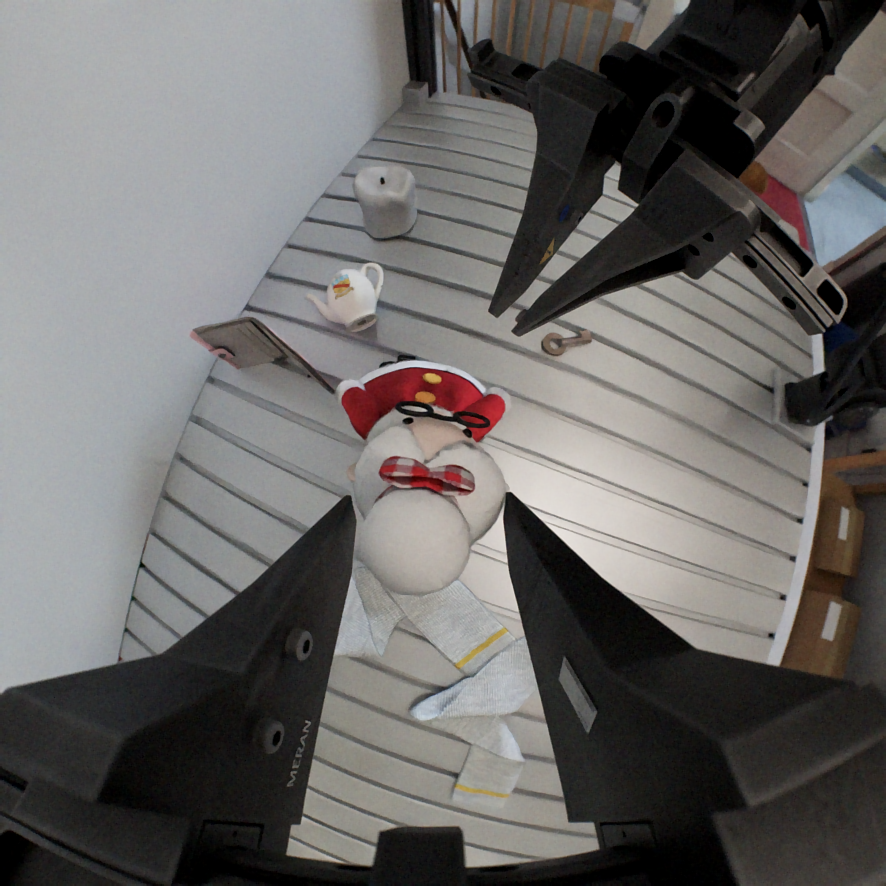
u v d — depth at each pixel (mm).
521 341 368
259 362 369
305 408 361
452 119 470
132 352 256
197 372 355
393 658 306
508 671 294
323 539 74
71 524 226
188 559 338
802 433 321
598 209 409
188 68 166
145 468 314
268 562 340
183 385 339
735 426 339
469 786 264
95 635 265
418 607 307
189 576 326
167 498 353
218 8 151
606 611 51
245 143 264
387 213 360
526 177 424
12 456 161
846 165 1051
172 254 256
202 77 181
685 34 54
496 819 260
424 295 384
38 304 153
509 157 435
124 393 261
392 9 310
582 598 55
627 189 101
